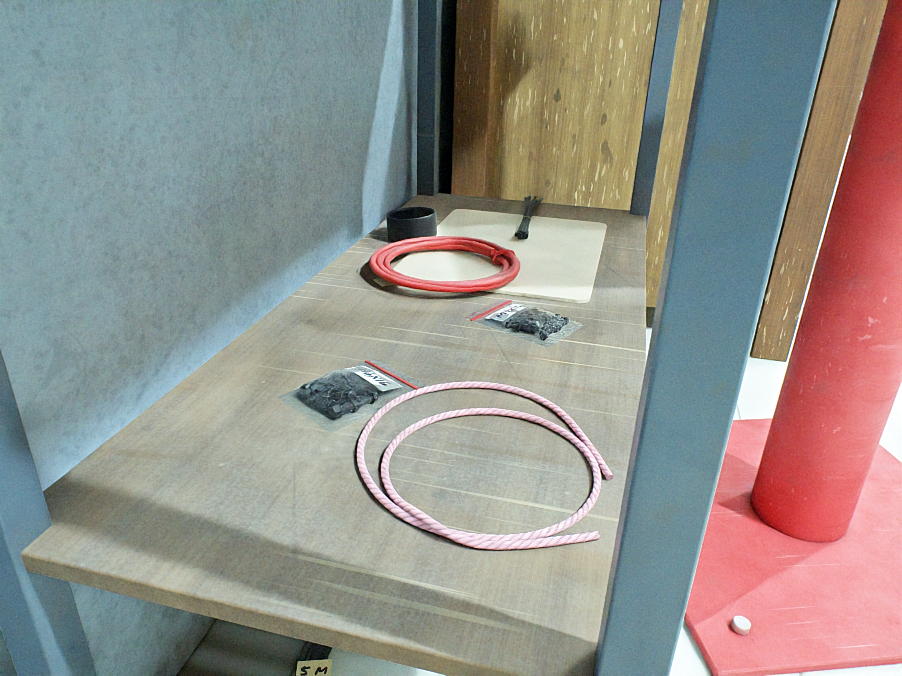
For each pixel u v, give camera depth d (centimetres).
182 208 58.5
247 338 66.3
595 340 68.0
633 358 64.6
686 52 118.6
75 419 49.6
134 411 55.9
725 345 23.4
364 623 36.1
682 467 25.8
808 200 119.3
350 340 66.5
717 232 21.9
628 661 30.7
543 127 130.0
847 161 71.5
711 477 25.7
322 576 39.0
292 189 77.6
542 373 61.5
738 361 23.5
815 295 76.9
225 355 63.0
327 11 80.2
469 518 43.7
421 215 97.8
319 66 80.1
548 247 92.8
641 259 90.8
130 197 52.1
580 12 120.2
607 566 40.3
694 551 27.3
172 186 56.8
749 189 21.1
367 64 94.2
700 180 21.4
